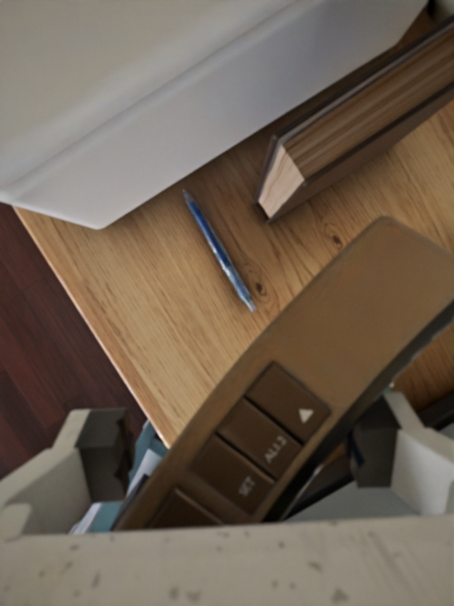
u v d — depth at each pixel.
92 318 0.489
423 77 0.247
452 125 0.469
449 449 0.095
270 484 0.099
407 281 0.104
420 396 0.494
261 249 0.481
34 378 1.312
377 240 0.105
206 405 0.102
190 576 0.063
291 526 0.071
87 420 0.112
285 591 0.060
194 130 0.344
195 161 0.427
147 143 0.313
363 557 0.064
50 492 0.097
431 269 0.104
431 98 0.235
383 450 0.105
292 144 0.252
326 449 0.101
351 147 0.251
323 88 0.444
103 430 0.109
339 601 0.059
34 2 0.223
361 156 0.304
